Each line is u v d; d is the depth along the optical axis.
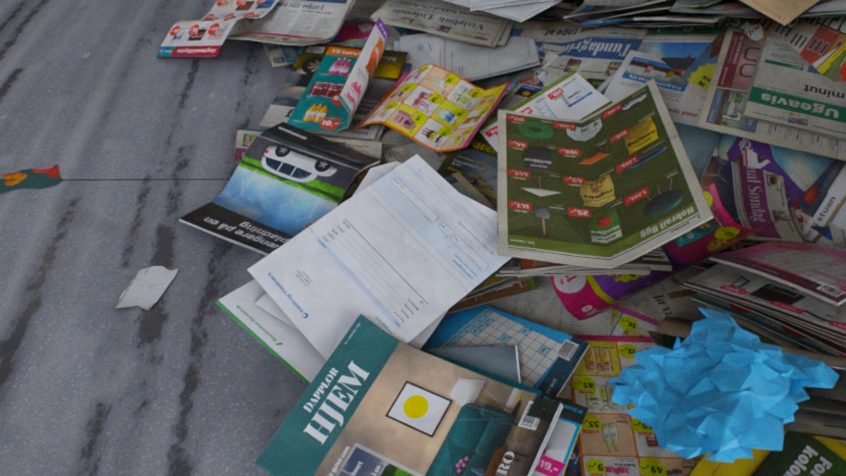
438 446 0.750
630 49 1.301
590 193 1.009
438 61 1.477
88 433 0.844
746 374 0.595
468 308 0.961
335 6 1.576
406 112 1.282
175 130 1.377
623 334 0.941
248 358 0.929
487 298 0.959
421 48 1.529
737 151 1.155
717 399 0.573
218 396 0.882
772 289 0.864
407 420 0.776
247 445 0.827
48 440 0.838
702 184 1.132
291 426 0.757
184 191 1.220
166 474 0.800
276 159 1.192
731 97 1.091
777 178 1.123
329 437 0.765
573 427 0.768
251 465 0.806
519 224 0.934
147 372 0.915
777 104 1.060
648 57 1.269
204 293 1.025
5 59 1.646
